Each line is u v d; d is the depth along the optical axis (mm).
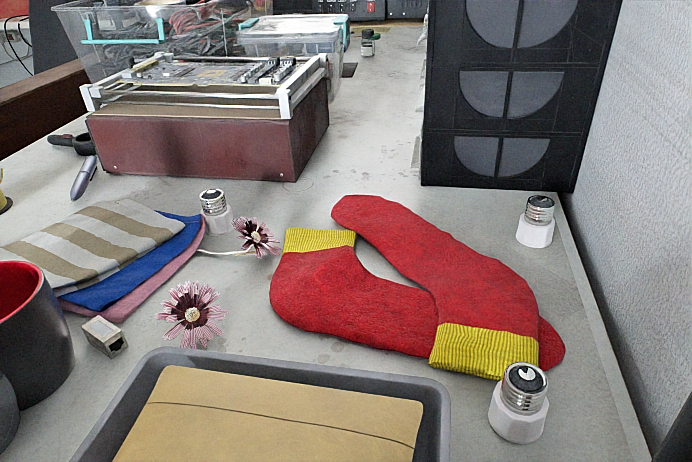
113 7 1709
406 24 1433
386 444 252
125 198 599
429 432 302
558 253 462
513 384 286
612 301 421
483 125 531
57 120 917
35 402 340
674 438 171
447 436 265
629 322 383
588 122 506
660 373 327
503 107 518
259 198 582
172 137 602
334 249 452
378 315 390
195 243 493
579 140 520
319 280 412
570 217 569
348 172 629
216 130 584
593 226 485
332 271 416
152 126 598
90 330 376
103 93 599
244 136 581
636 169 390
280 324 400
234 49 942
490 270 430
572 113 505
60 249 485
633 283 380
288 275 436
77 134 794
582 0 446
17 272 355
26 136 854
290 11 1472
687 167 310
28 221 563
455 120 534
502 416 296
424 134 548
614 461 289
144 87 700
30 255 479
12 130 826
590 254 488
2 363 307
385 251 463
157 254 477
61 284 414
